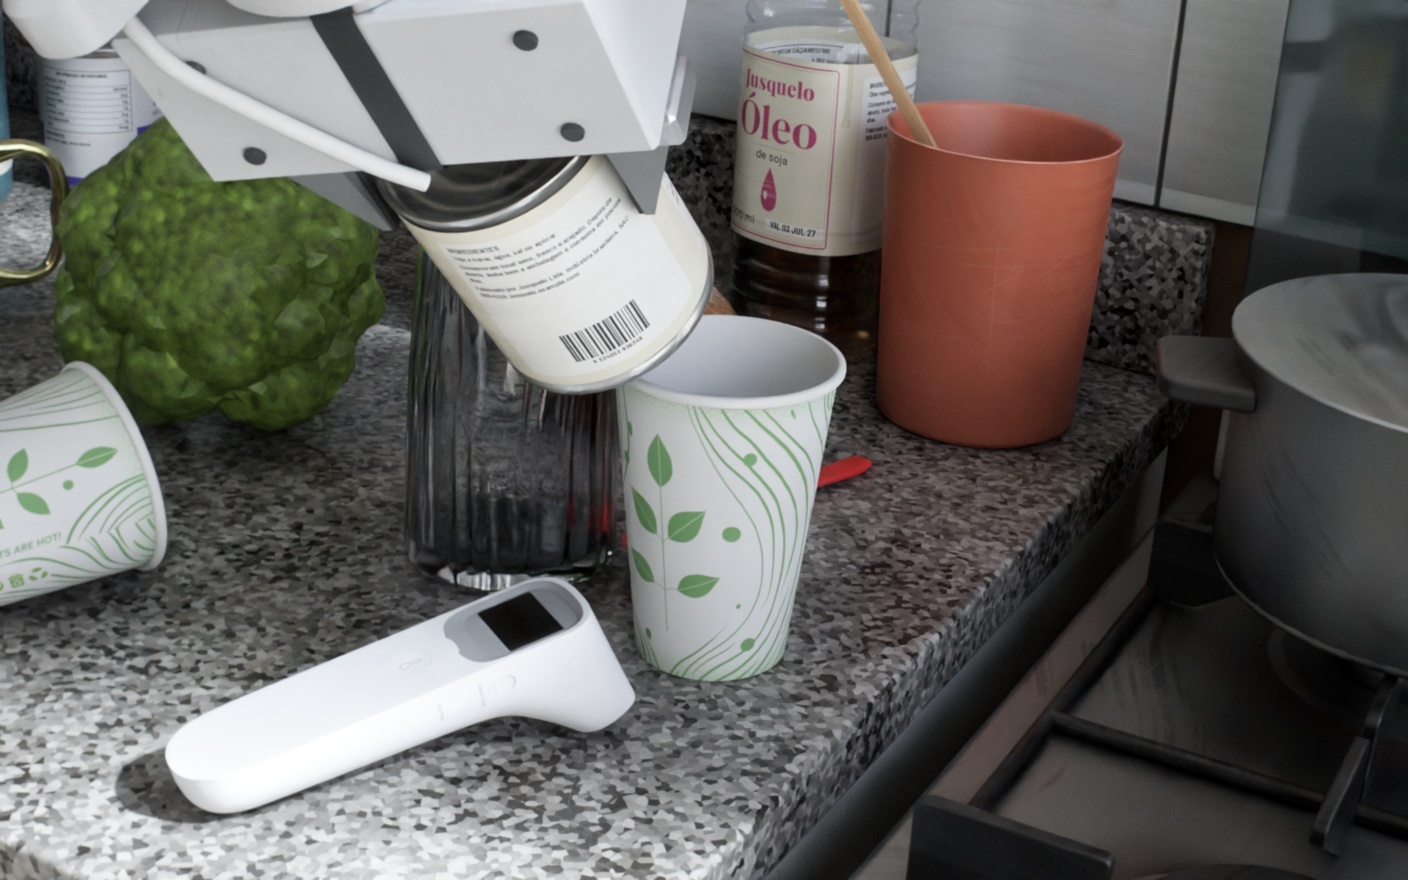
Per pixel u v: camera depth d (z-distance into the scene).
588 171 0.544
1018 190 0.831
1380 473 0.663
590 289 0.567
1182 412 0.990
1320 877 0.637
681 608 0.664
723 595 0.660
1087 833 0.652
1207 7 0.931
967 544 0.792
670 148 1.070
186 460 0.805
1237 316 0.741
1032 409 0.879
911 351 0.877
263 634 0.679
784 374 0.695
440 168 0.512
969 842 0.592
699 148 1.062
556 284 0.561
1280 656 0.772
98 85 1.105
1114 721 0.721
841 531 0.794
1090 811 0.664
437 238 0.548
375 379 0.902
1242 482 0.723
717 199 1.067
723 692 0.670
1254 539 0.716
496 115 0.492
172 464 0.800
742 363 0.699
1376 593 0.676
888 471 0.853
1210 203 0.959
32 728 0.611
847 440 0.881
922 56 1.004
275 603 0.700
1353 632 0.686
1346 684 0.752
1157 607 0.808
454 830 0.582
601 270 0.565
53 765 0.593
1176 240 0.958
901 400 0.890
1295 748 0.712
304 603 0.702
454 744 0.626
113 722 0.619
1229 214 0.957
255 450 0.820
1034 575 0.815
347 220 0.800
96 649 0.659
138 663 0.654
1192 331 0.971
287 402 0.811
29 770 0.589
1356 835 0.661
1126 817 0.662
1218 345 0.750
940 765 0.786
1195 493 0.918
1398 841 0.659
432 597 0.715
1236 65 0.933
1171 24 0.941
